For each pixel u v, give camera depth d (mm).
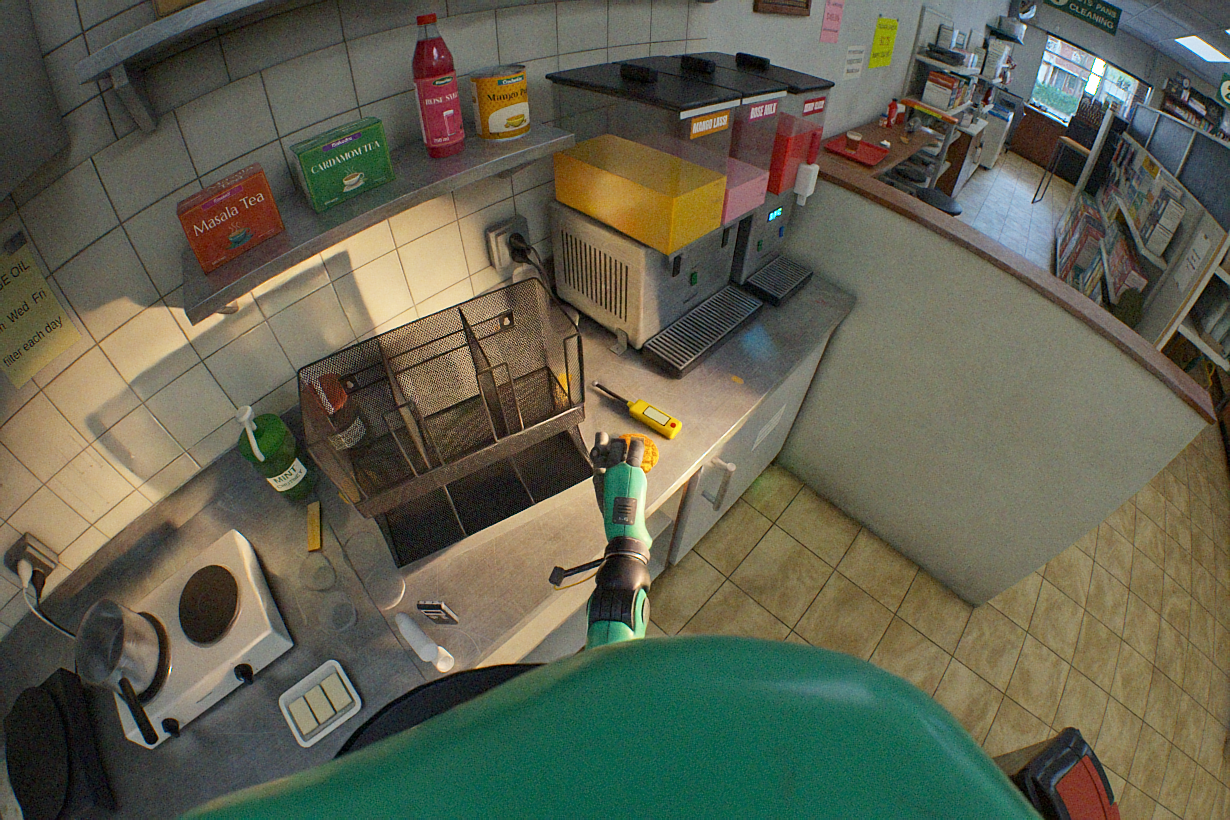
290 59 530
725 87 765
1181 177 1379
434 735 61
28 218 300
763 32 1320
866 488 1648
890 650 1399
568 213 1006
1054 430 981
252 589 607
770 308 1246
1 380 327
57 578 481
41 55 207
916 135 2404
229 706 515
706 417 990
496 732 60
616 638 544
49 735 273
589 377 1060
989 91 4110
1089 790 581
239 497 799
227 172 550
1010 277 919
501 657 1005
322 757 499
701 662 69
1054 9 4410
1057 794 613
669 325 1134
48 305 376
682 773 55
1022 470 1109
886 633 1445
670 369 1051
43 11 175
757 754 57
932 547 1521
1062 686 1167
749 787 53
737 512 1812
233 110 504
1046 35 4860
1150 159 1856
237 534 678
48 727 282
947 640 1396
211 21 304
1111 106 4523
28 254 319
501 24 755
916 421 1344
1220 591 1189
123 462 582
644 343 1089
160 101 405
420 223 894
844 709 61
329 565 728
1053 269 3376
